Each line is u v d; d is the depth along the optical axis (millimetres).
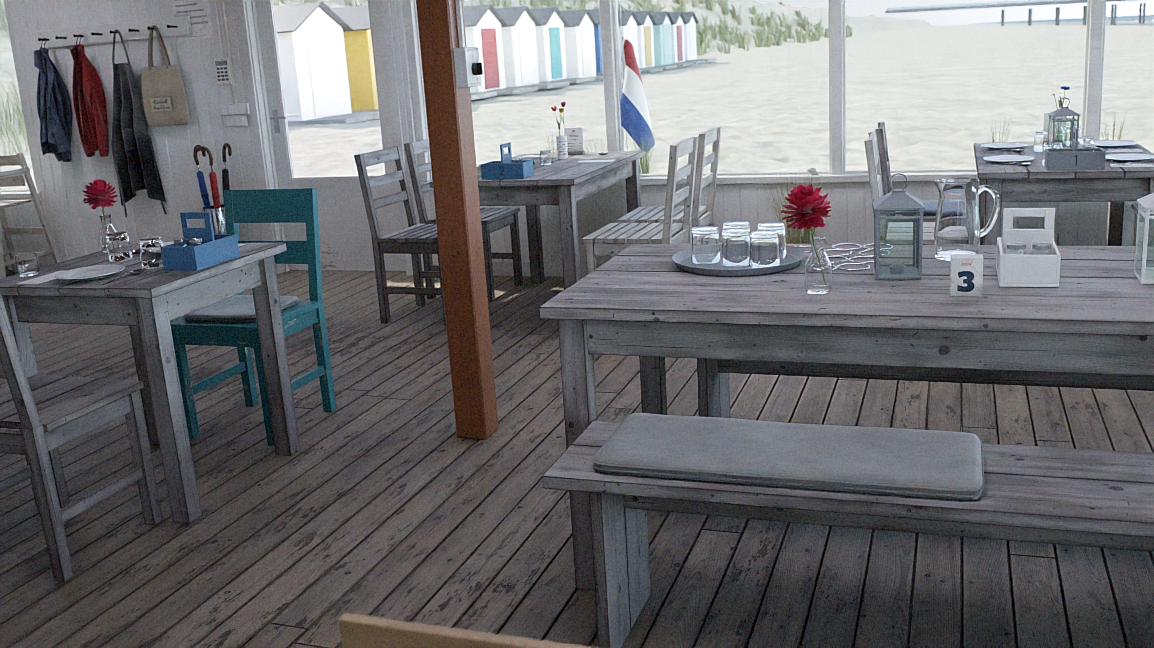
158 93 7015
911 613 2524
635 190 5966
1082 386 3026
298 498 3428
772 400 4061
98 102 7231
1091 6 5152
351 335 5416
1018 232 2497
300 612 2713
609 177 5559
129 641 2615
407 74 6463
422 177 6629
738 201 5991
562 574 2826
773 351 2423
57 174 7590
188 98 7039
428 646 1010
